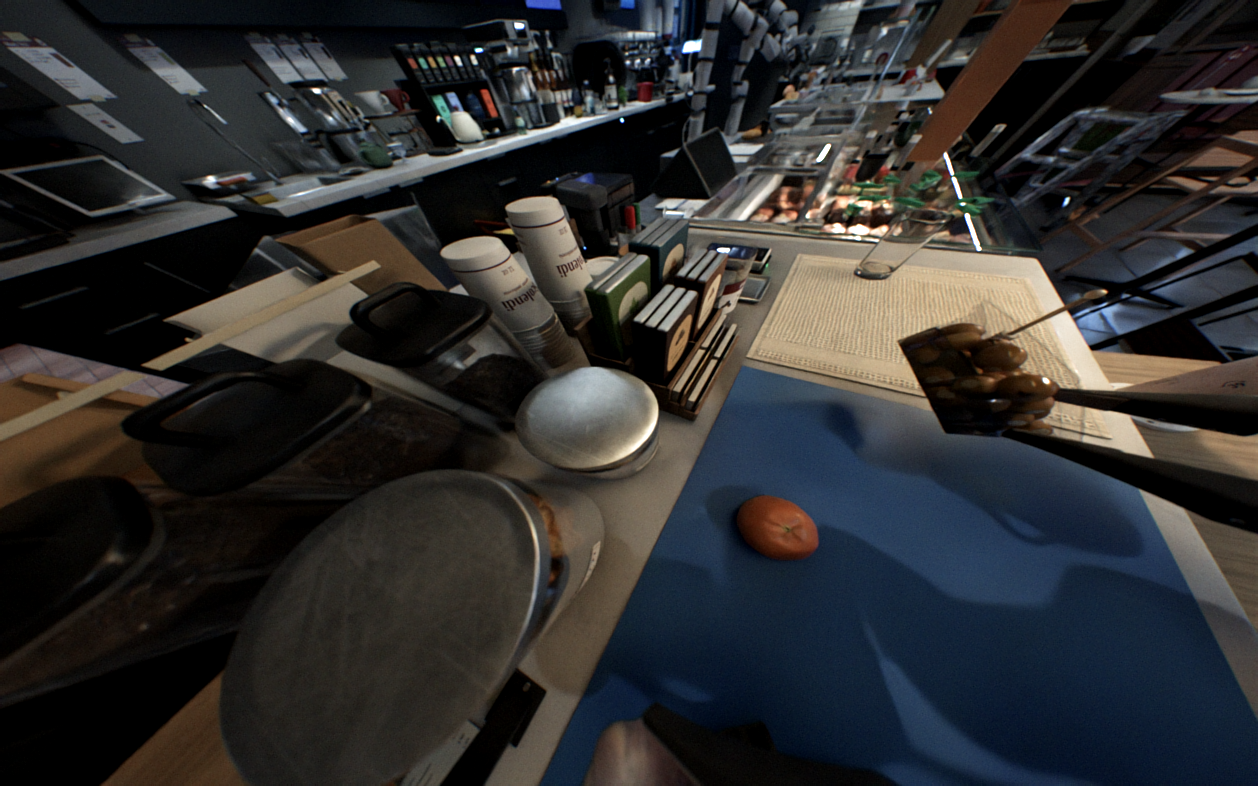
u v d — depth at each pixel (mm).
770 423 319
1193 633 189
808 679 188
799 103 1939
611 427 198
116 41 951
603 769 102
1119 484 251
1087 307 1507
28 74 873
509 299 278
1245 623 191
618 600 225
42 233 988
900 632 200
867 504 256
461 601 109
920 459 279
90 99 958
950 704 177
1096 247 1588
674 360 275
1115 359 523
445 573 116
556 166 1937
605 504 276
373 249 378
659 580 231
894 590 215
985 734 168
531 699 191
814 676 189
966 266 499
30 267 824
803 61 1595
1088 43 2652
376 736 88
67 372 1853
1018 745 165
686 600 221
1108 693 175
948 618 203
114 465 162
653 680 194
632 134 2464
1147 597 202
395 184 1229
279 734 90
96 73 948
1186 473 147
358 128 1322
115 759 140
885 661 191
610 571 239
